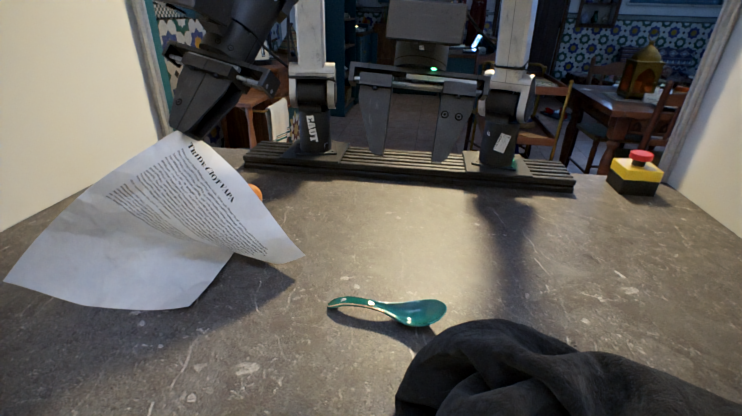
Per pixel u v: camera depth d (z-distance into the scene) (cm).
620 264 55.6
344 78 451.4
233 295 47.8
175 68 203.0
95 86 74.2
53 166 67.0
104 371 37.5
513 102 72.0
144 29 83.2
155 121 92.0
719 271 54.7
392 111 503.1
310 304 46.7
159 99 90.4
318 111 79.0
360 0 586.7
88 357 38.9
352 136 402.4
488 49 452.3
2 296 46.5
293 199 71.7
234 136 261.5
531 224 65.4
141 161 41.7
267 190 74.9
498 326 30.4
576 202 73.4
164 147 41.6
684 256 57.9
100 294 46.6
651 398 22.6
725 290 50.9
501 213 68.7
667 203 74.0
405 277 51.8
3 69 57.6
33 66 62.0
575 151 376.7
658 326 44.7
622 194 77.1
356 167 80.6
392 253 56.8
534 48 580.2
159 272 50.7
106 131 77.8
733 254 58.7
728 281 52.6
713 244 61.1
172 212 44.9
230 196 45.6
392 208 69.4
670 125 199.0
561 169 80.5
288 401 35.2
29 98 61.8
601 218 68.0
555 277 52.5
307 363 39.0
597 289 50.5
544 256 57.0
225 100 43.2
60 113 67.4
